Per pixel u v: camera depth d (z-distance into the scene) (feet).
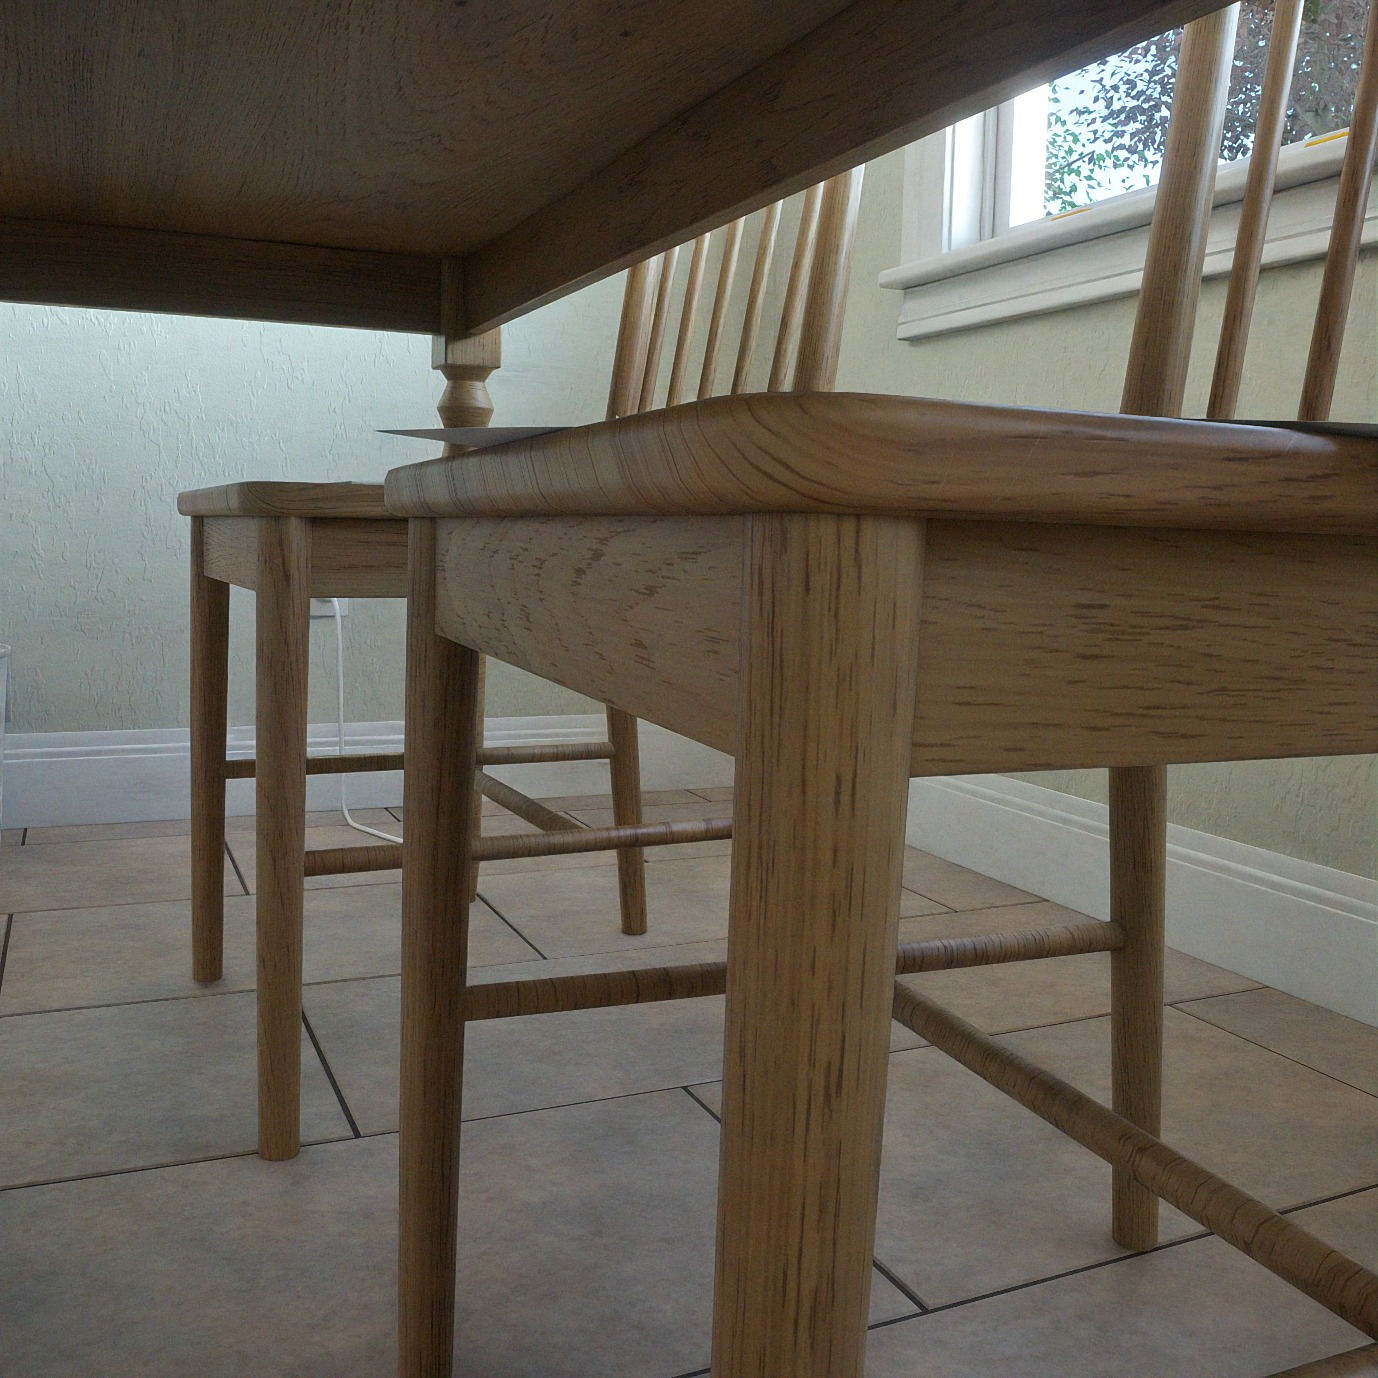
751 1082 0.857
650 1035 3.739
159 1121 3.093
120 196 3.850
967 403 0.815
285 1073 2.905
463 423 4.756
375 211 4.000
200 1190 2.777
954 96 2.070
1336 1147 3.111
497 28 2.496
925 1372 2.232
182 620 6.198
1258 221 2.237
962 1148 3.082
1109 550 0.928
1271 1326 2.376
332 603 6.464
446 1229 2.112
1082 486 0.840
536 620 1.434
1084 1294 2.478
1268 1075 3.542
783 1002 0.840
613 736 4.561
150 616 6.137
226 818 6.311
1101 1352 2.295
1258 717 0.998
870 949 0.843
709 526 0.980
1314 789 4.145
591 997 2.149
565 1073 3.457
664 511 0.925
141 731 6.167
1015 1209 2.799
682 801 7.028
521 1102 3.272
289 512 2.759
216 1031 3.662
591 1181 2.880
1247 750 0.997
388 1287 2.444
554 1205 2.771
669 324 7.039
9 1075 3.313
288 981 2.887
